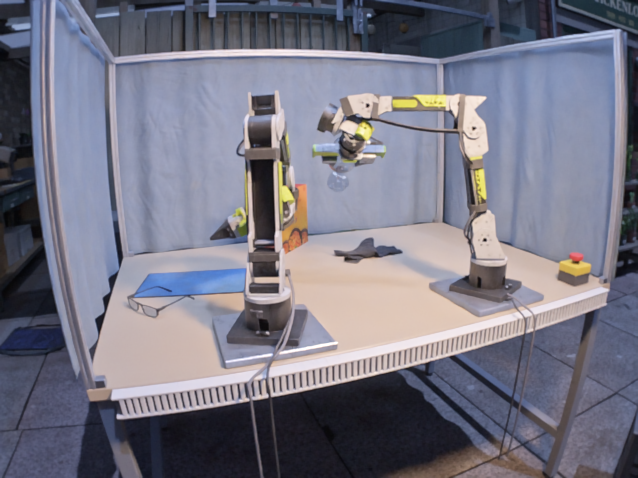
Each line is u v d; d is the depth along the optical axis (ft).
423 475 4.587
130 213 4.888
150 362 2.547
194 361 2.579
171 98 4.757
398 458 4.922
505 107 4.747
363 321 3.115
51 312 9.272
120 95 4.525
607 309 8.605
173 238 5.125
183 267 4.460
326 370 2.575
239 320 2.933
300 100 5.293
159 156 4.836
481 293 3.281
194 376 2.408
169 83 4.704
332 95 5.380
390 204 6.013
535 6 9.665
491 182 5.168
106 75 6.399
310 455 5.049
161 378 2.371
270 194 2.866
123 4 6.357
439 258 4.544
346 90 5.450
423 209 6.257
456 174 5.841
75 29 2.711
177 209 5.080
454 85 5.621
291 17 7.252
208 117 4.925
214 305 3.457
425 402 6.056
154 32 6.508
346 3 7.503
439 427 5.458
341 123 3.390
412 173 6.007
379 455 5.002
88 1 5.902
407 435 5.351
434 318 3.112
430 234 5.570
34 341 7.661
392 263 4.428
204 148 4.990
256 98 2.794
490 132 5.086
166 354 2.655
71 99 2.789
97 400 2.219
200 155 5.000
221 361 2.586
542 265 4.174
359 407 6.034
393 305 3.379
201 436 5.372
